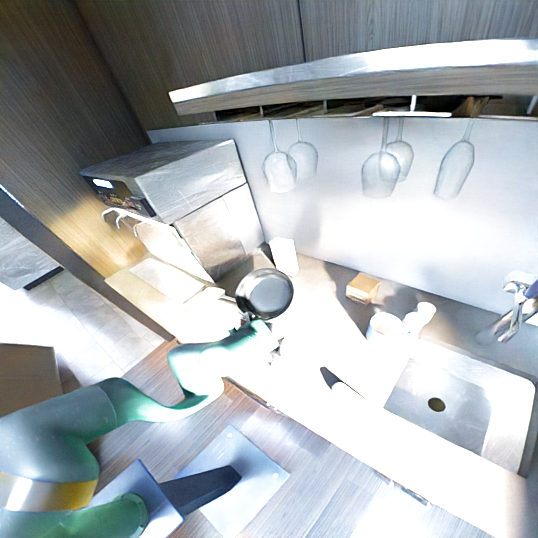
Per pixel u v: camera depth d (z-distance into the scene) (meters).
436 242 0.669
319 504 0.961
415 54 0.210
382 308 0.817
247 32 0.507
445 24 0.329
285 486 1.040
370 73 0.248
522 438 0.487
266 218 1.059
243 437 1.242
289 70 0.291
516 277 0.461
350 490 0.987
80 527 0.346
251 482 1.065
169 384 1.566
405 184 0.595
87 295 2.457
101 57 0.816
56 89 0.770
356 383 0.638
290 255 0.914
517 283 0.453
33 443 0.207
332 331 0.781
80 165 0.950
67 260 1.069
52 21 0.659
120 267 1.294
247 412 1.358
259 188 0.931
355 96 0.275
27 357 1.545
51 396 1.390
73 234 1.046
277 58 0.524
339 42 0.434
